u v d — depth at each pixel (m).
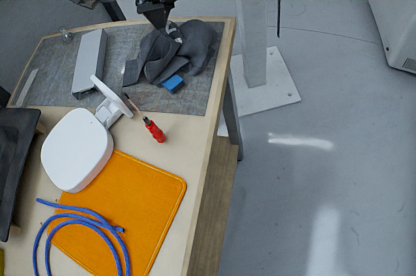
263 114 1.410
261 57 1.242
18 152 0.471
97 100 0.537
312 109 1.375
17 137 0.513
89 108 0.536
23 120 0.500
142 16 1.870
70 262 0.422
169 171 0.456
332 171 1.241
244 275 1.138
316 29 1.571
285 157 1.308
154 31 0.466
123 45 0.585
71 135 0.485
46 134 0.535
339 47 1.494
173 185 0.442
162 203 0.434
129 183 0.456
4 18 0.579
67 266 0.419
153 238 0.415
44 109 0.565
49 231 0.446
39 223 0.460
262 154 1.334
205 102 0.491
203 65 0.496
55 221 0.452
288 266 1.119
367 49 1.461
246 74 1.405
